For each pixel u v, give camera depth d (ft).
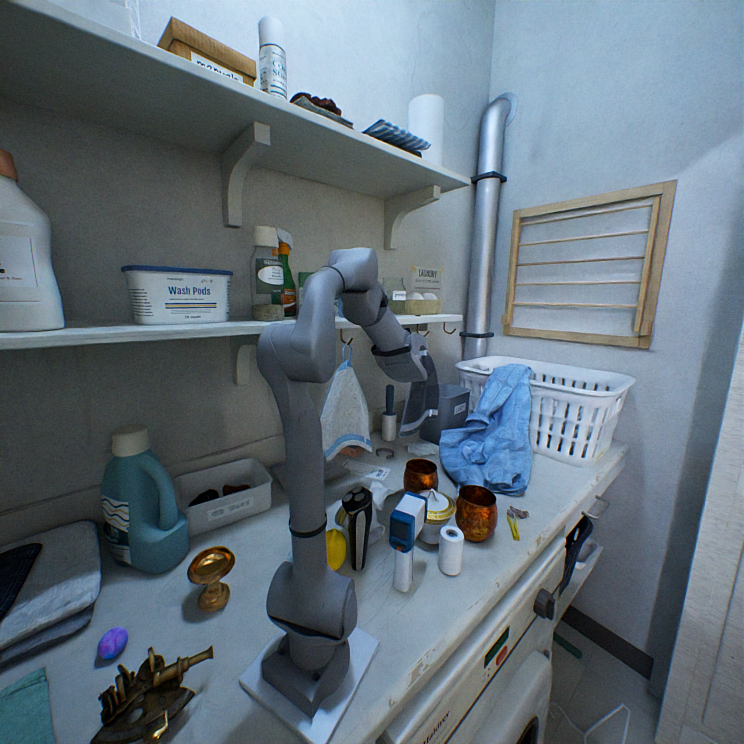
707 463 3.391
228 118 2.130
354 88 3.433
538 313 4.675
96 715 1.363
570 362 4.423
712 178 3.279
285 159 2.764
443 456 3.322
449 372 5.250
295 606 1.396
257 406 3.238
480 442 3.401
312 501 1.305
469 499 2.547
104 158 2.264
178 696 1.349
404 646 1.648
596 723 3.651
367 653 1.581
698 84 3.288
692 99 3.330
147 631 1.704
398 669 1.546
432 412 3.416
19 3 1.307
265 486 2.621
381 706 1.417
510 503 2.807
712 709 3.150
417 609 1.844
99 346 2.389
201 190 2.666
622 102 3.748
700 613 3.122
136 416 2.597
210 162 2.679
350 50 3.343
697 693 3.229
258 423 3.270
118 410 2.516
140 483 2.035
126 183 2.358
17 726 1.281
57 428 2.304
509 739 2.049
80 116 2.132
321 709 1.365
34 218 1.529
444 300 4.907
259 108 2.011
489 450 3.240
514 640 2.166
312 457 1.265
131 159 2.357
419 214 4.312
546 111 4.346
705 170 3.310
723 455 2.897
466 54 4.461
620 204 3.852
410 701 1.573
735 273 3.117
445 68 4.243
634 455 3.987
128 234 2.405
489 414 3.476
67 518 2.358
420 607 1.856
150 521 2.065
